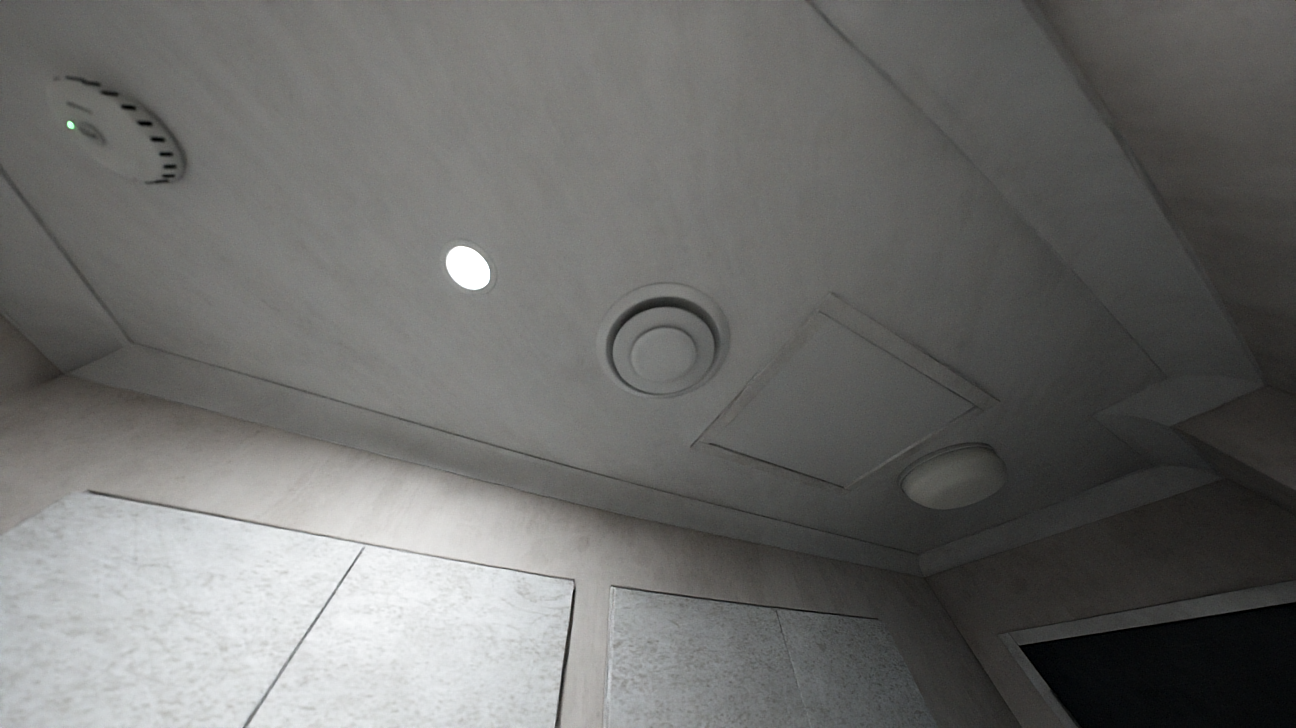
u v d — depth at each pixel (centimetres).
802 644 89.1
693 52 35.4
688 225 48.7
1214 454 69.6
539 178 44.3
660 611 78.7
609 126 40.2
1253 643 75.2
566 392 73.0
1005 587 120.5
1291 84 21.9
